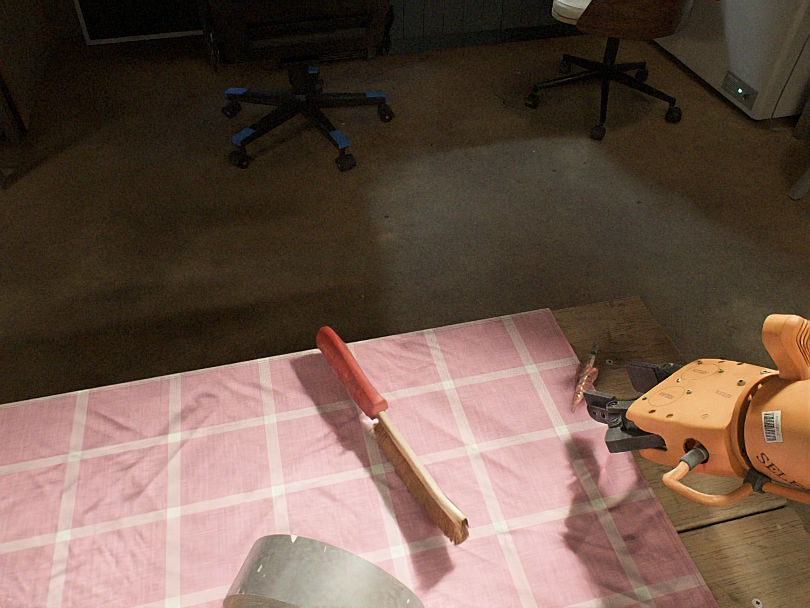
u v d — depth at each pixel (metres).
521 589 0.526
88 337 1.836
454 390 0.671
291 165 2.467
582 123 2.689
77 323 1.875
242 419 0.646
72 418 0.647
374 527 0.565
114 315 1.898
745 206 2.275
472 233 2.169
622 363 0.699
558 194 2.328
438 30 3.080
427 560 0.544
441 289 1.975
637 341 0.721
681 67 3.062
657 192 2.336
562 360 0.700
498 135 2.622
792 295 1.953
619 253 2.094
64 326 1.867
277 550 0.419
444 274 2.023
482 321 0.742
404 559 0.544
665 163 2.472
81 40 3.284
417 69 3.052
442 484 0.594
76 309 1.916
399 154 2.521
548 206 2.277
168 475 0.601
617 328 0.735
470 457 0.614
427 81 2.964
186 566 0.540
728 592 0.526
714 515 0.573
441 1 2.989
